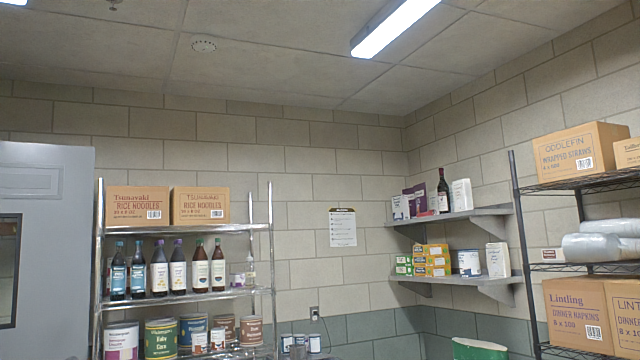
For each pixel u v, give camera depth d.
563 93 2.282
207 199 2.383
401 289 3.277
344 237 3.157
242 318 2.431
